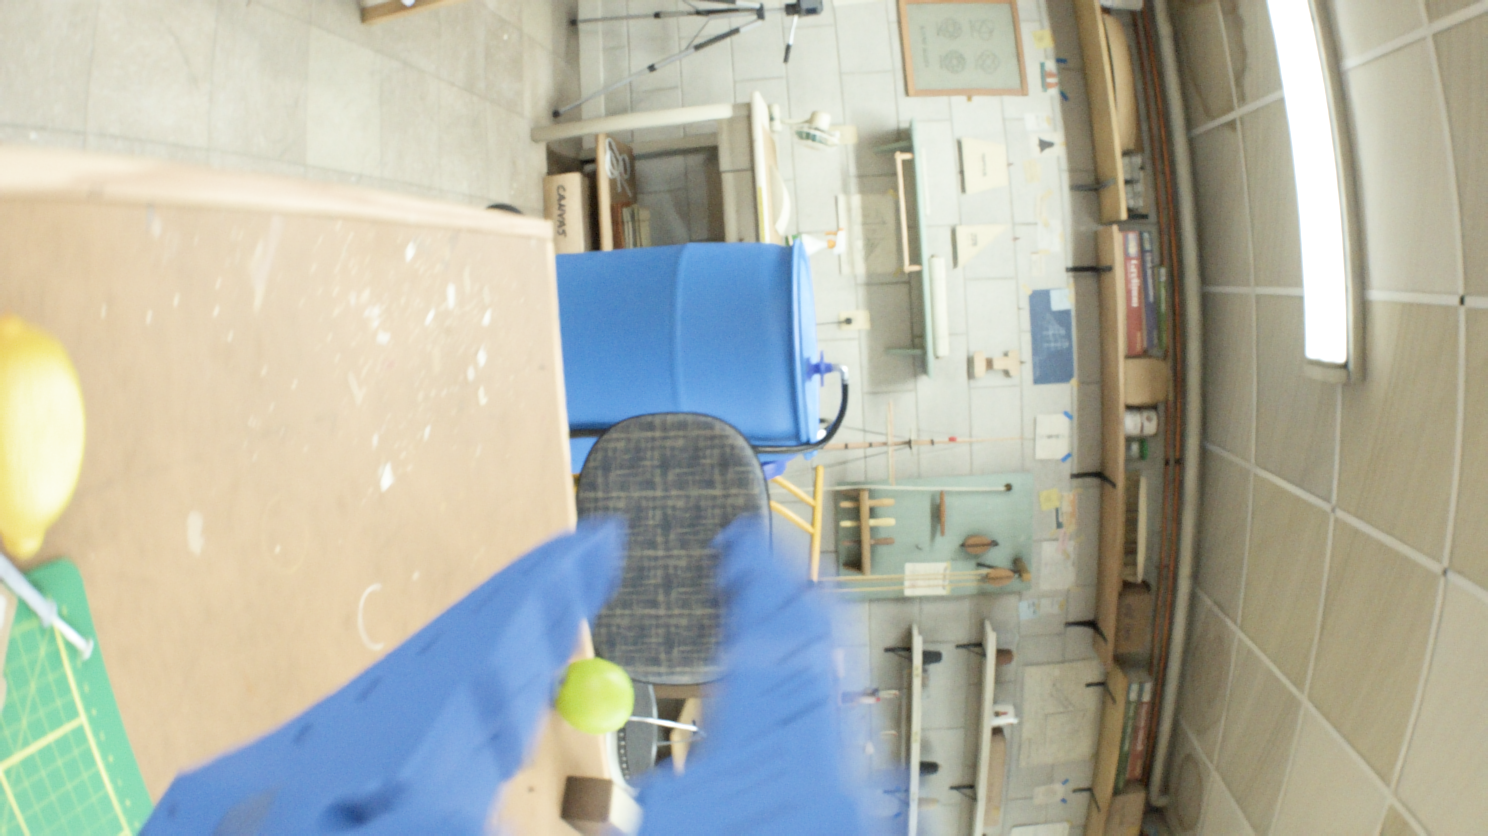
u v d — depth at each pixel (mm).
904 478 3267
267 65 1327
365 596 441
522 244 700
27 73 748
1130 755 3029
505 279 664
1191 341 2942
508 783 598
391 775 67
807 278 2020
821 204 3174
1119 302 2813
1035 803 3368
